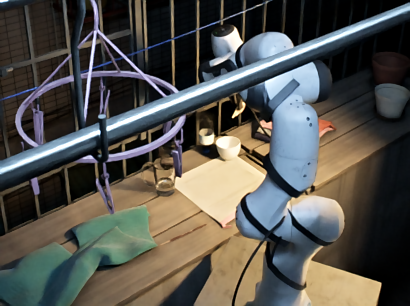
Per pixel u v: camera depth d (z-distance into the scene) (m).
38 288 1.682
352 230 2.437
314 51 0.698
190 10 5.050
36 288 1.680
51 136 4.515
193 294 1.888
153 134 5.233
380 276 2.789
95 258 1.738
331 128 2.397
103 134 0.523
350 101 2.623
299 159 1.293
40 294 1.664
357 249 2.530
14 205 4.610
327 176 2.142
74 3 4.191
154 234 1.885
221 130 5.406
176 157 1.028
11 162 0.497
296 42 6.001
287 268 1.410
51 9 4.220
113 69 4.753
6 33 4.068
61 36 4.348
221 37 1.749
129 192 2.075
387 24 0.776
